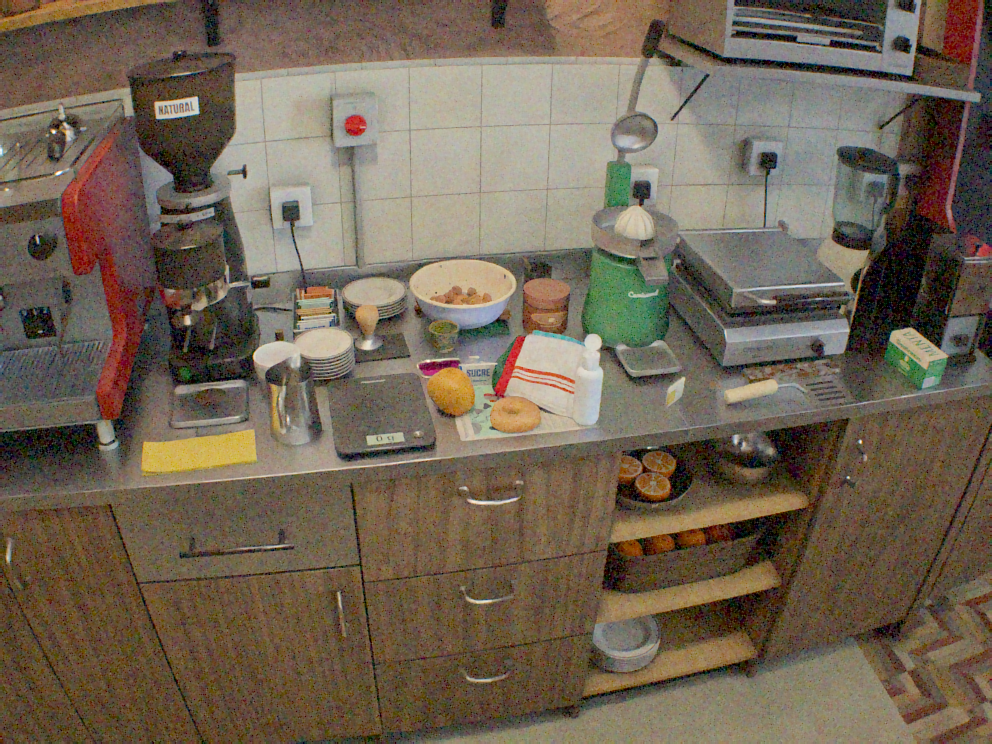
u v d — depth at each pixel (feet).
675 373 5.193
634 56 5.518
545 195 5.941
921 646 6.686
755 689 6.456
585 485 4.817
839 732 5.980
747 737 6.036
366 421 4.626
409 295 6.047
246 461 4.366
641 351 5.314
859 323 5.351
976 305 5.105
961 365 5.330
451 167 5.690
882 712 6.099
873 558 5.936
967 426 5.371
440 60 5.294
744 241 5.632
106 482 4.190
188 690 5.175
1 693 4.919
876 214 5.577
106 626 4.721
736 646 6.456
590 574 5.252
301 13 4.932
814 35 4.705
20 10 4.042
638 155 5.905
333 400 4.796
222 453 4.416
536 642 5.539
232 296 4.951
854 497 5.456
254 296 5.883
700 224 6.313
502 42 5.304
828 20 4.486
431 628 5.236
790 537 5.806
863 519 5.623
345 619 5.042
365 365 5.233
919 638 6.771
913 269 5.628
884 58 4.824
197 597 4.717
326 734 5.700
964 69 4.964
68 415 4.118
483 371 4.995
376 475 4.431
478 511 4.758
